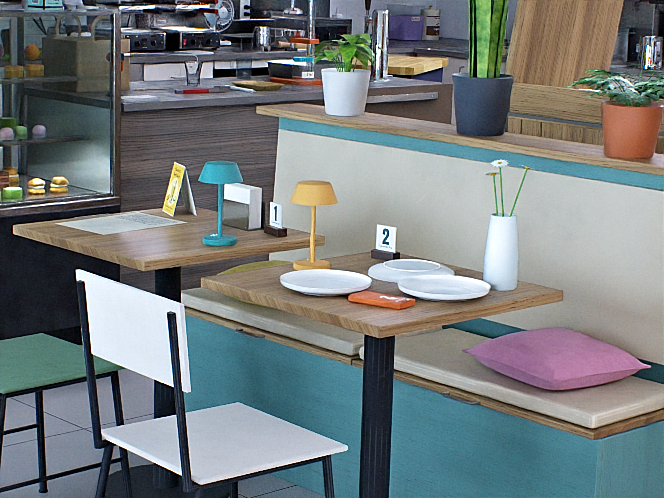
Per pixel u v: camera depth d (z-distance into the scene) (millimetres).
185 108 6127
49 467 4639
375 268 3822
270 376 4580
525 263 4338
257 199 4352
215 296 4814
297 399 4503
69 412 5172
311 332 4427
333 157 4874
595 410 3753
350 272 3738
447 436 4084
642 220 4052
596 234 4159
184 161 6165
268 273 3812
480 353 4027
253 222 4357
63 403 5268
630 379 4030
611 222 4122
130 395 5381
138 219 4473
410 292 3564
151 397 5365
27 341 4246
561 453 3810
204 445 3428
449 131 4483
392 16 10030
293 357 4496
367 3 7121
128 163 5987
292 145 5008
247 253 4131
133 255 3977
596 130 5655
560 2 5979
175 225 4400
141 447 3403
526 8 5859
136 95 6204
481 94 4356
